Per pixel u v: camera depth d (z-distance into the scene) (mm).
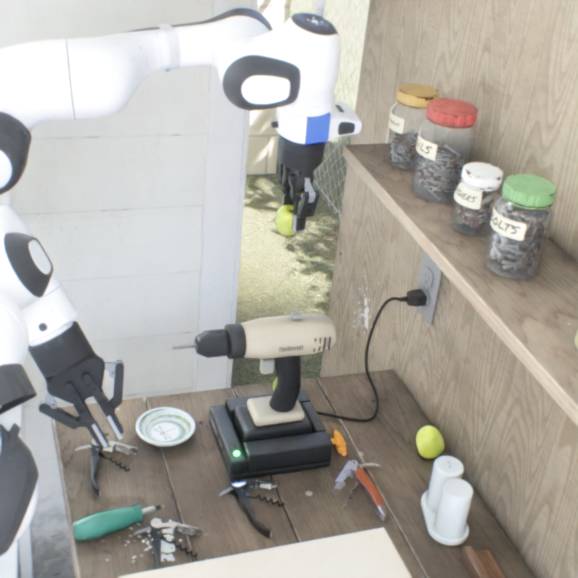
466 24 1481
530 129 1336
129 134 1820
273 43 1384
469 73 1483
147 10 1715
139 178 1876
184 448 1589
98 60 1341
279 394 1550
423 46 1622
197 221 1966
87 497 1473
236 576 1283
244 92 1394
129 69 1375
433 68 1594
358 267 1978
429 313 1670
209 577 1278
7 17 1652
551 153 1293
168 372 2139
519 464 1438
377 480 1565
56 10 1670
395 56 1728
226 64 1393
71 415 1348
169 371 2139
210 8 1747
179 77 1797
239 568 1296
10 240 1179
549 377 1026
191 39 1459
